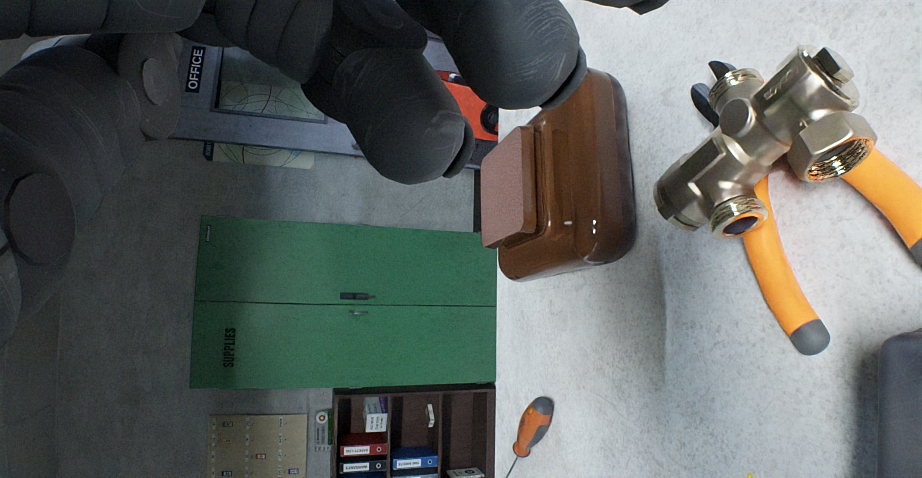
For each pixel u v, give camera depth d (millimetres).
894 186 165
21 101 57
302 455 2926
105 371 2640
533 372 478
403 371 2761
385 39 77
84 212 65
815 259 211
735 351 252
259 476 2828
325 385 2614
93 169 66
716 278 269
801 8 221
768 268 219
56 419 2500
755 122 195
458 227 3471
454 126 77
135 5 65
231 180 3015
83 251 2680
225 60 3089
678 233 301
